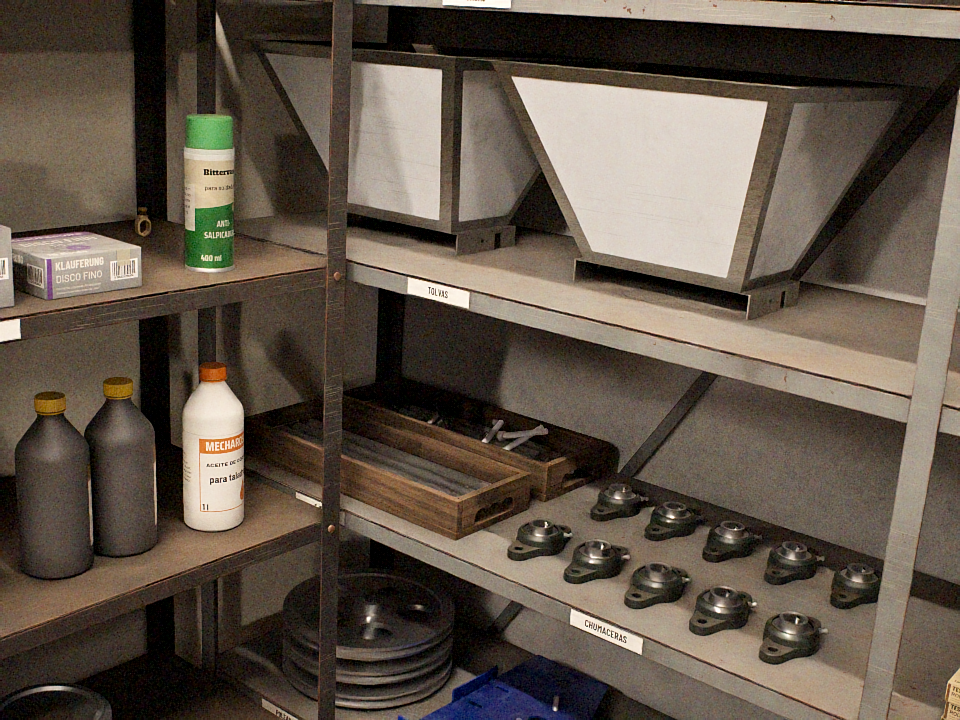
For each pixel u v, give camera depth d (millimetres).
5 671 1946
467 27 2088
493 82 1667
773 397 1833
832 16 1201
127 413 1584
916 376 1208
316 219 2023
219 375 1671
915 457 1224
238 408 1689
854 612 1581
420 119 1690
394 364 2330
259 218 2002
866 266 1701
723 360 1352
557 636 2203
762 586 1642
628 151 1483
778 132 1330
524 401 2155
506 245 1874
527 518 1823
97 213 1894
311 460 1905
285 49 1792
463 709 1970
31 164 1789
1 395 1835
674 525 1781
